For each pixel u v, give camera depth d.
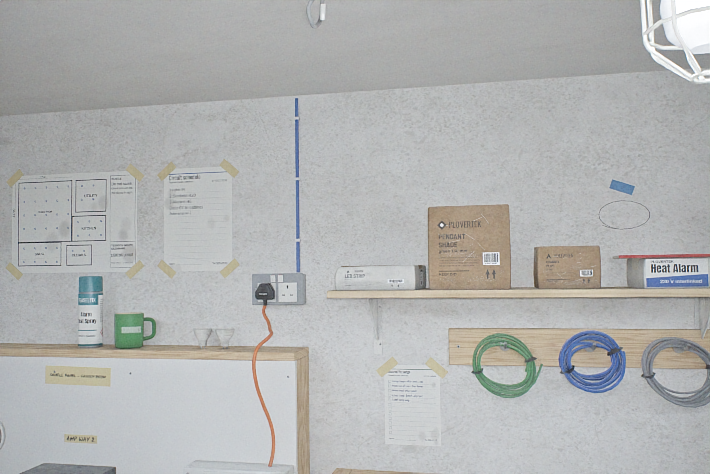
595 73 1.731
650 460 1.682
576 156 1.748
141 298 1.989
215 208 1.949
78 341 1.909
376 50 1.526
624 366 1.628
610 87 1.737
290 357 1.737
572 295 1.546
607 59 1.614
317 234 1.885
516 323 1.763
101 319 1.926
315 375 1.870
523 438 1.748
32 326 2.061
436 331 1.805
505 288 1.591
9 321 2.078
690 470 1.662
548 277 1.594
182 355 1.800
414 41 1.469
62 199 2.054
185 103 1.984
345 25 1.367
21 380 1.903
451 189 1.812
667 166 1.701
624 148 1.724
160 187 1.990
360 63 1.621
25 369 1.901
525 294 1.567
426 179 1.827
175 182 1.979
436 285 1.627
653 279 1.533
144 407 1.821
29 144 2.088
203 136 1.968
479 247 1.607
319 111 1.898
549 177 1.760
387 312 1.835
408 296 1.624
